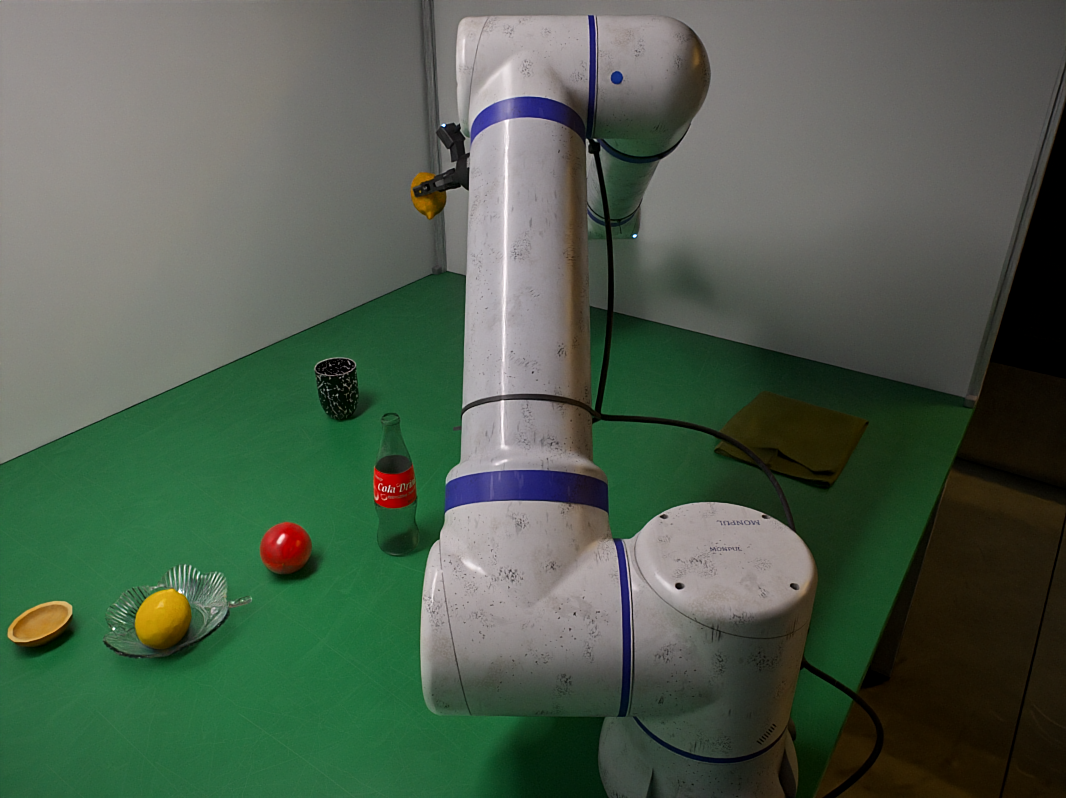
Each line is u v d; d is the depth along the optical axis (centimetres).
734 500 126.0
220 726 89.5
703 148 164.6
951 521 235.7
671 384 160.0
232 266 163.6
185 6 141.3
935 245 147.2
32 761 85.7
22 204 128.1
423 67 193.1
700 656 67.4
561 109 87.5
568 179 85.3
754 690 68.7
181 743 87.6
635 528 120.0
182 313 157.0
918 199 145.8
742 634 65.5
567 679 68.2
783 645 67.3
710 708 69.7
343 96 175.5
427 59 192.4
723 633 65.6
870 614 104.1
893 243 151.1
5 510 124.7
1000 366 244.7
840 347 164.6
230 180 157.9
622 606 68.6
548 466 72.7
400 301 199.0
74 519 122.6
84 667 97.0
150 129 142.0
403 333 182.2
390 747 87.0
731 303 174.5
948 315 150.6
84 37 129.1
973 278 145.7
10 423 135.6
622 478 131.4
